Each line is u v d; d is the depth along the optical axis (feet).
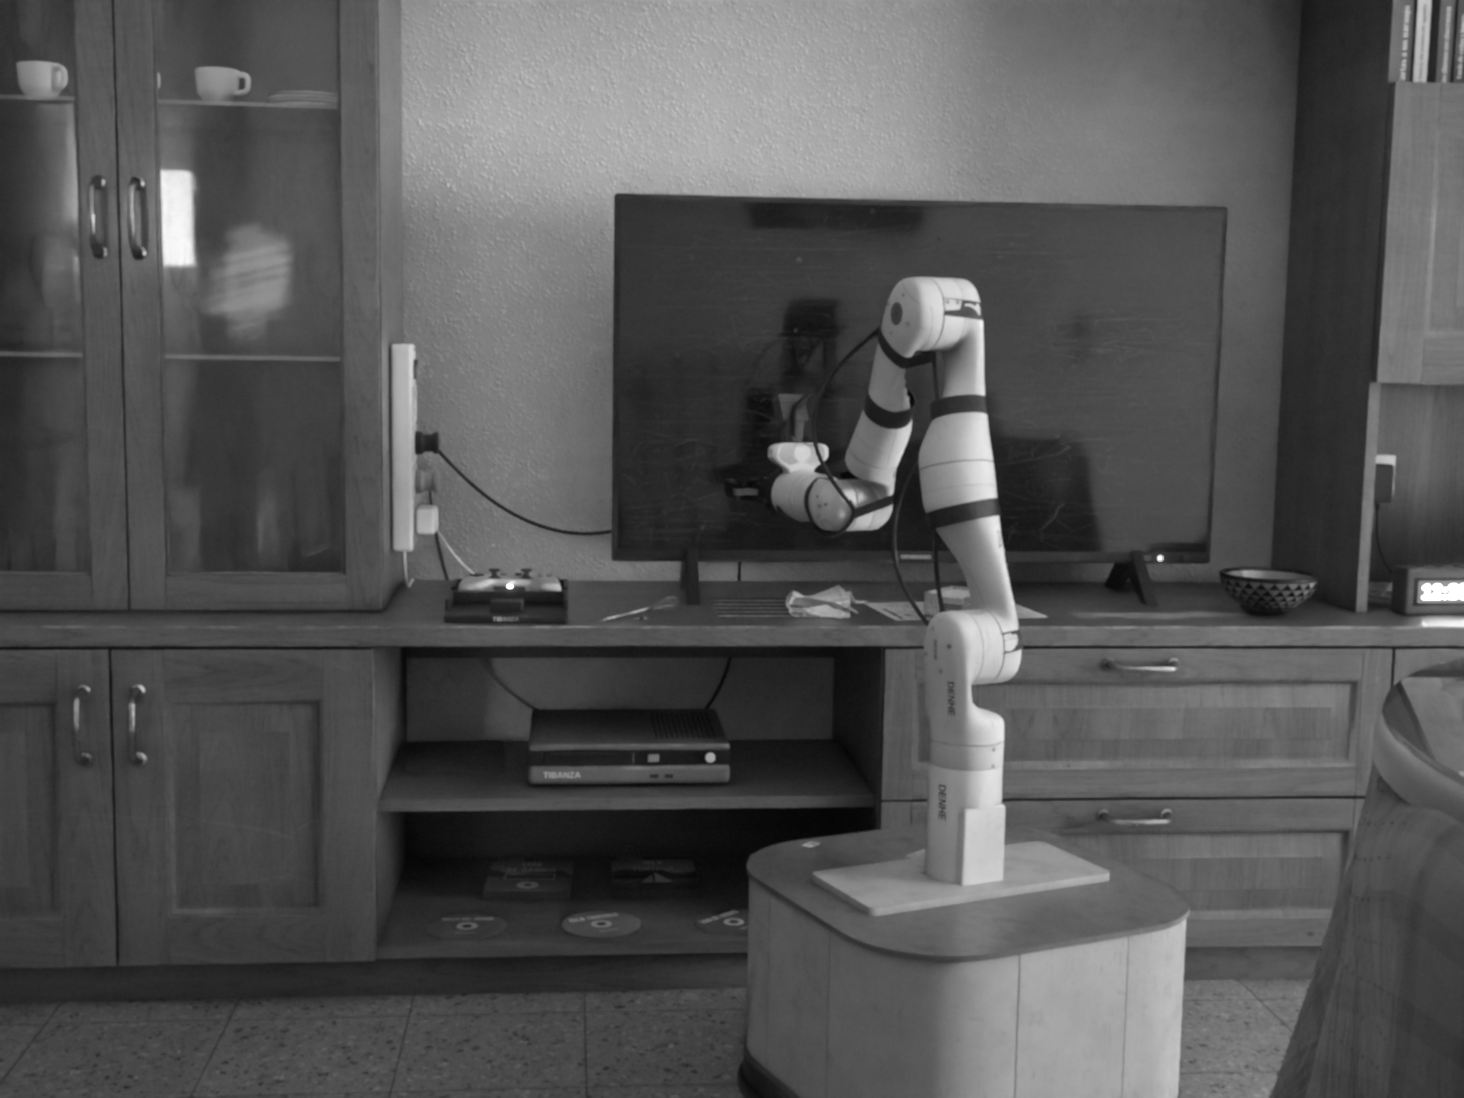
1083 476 9.056
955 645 6.791
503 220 9.356
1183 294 8.988
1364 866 3.346
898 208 8.801
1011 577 9.849
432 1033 7.874
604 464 9.563
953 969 6.215
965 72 9.485
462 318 9.398
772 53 9.379
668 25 9.312
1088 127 9.582
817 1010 6.637
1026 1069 6.363
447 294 9.376
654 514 8.875
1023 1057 6.351
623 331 8.750
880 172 9.508
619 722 8.865
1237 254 9.744
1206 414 9.076
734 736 9.814
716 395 8.831
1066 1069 6.447
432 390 9.430
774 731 9.831
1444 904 2.921
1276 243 9.756
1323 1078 3.569
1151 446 9.070
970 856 6.888
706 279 8.756
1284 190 9.724
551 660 9.667
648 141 9.375
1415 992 2.964
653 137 9.375
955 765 6.871
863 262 8.818
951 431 6.948
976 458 6.923
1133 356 9.003
